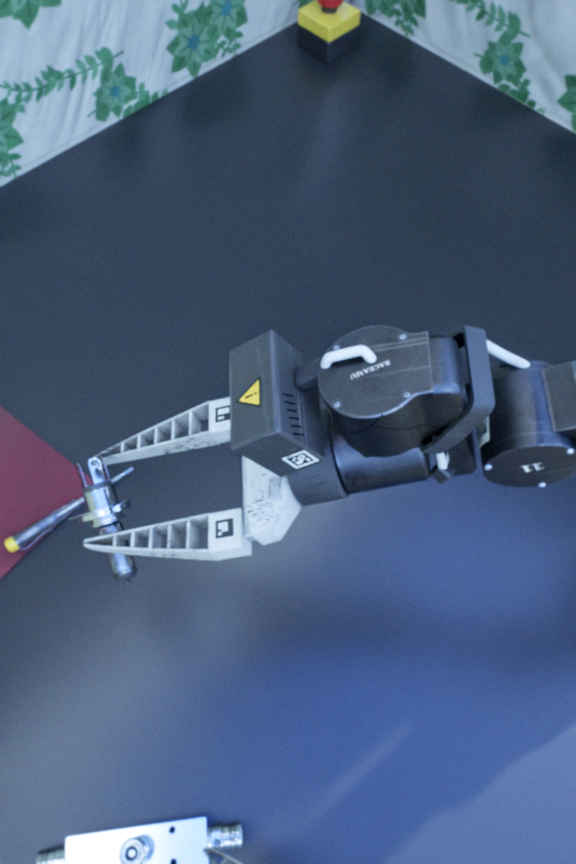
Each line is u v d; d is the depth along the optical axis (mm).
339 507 669
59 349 758
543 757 562
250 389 357
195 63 986
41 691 582
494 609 622
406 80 1006
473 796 547
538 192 892
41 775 550
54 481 675
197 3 921
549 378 374
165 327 775
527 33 915
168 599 622
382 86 999
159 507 667
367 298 800
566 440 359
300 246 840
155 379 740
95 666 593
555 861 526
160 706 577
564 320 788
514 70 962
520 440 360
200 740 565
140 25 880
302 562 641
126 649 600
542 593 629
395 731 570
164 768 554
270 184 893
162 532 444
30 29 780
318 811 540
